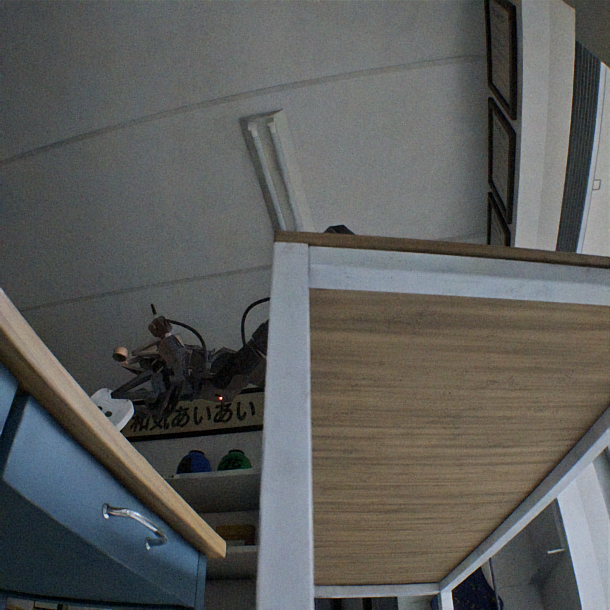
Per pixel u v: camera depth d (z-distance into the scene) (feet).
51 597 2.949
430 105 6.686
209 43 6.009
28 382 1.759
